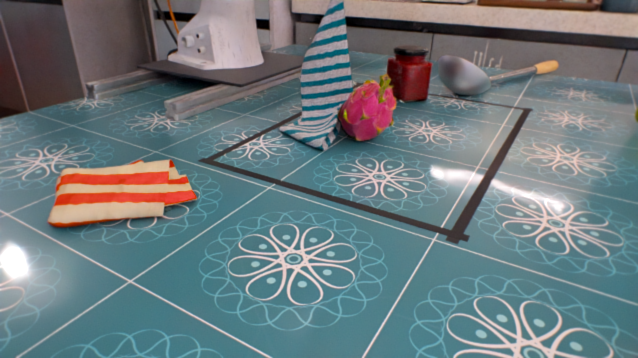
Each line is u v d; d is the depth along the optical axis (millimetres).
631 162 581
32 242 401
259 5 1440
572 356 291
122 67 2231
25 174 528
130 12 2194
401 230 425
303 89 680
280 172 540
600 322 319
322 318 319
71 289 345
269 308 328
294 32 1564
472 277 363
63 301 332
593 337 306
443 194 493
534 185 516
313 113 680
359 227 429
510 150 613
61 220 411
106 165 554
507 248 401
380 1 1314
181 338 301
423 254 391
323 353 291
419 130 683
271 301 334
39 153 586
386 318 320
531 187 511
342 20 609
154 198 442
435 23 1315
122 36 2187
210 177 526
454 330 310
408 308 329
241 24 884
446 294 344
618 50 1083
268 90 887
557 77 1021
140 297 337
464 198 485
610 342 302
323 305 331
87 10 1994
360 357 288
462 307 331
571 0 1121
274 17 1434
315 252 392
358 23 1437
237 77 834
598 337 306
